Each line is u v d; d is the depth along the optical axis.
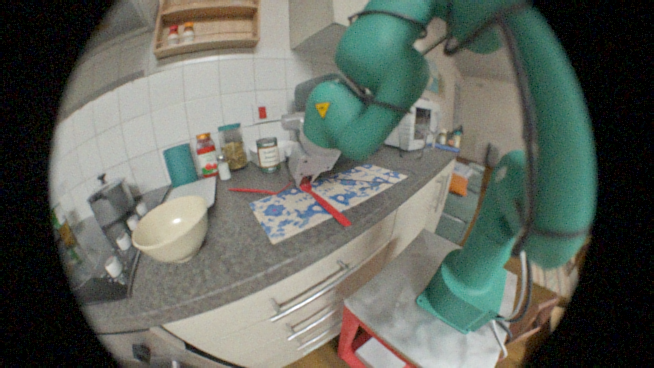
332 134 0.211
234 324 0.212
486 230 0.140
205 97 0.497
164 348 0.099
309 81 0.524
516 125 2.170
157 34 0.230
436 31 1.332
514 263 0.733
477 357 0.082
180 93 0.428
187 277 0.162
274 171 0.531
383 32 0.123
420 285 0.255
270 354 0.324
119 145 0.310
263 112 0.652
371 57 0.141
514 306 0.423
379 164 0.559
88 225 0.167
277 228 0.273
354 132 0.190
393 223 0.452
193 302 0.134
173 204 0.236
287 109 0.729
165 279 0.147
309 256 0.233
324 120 0.206
